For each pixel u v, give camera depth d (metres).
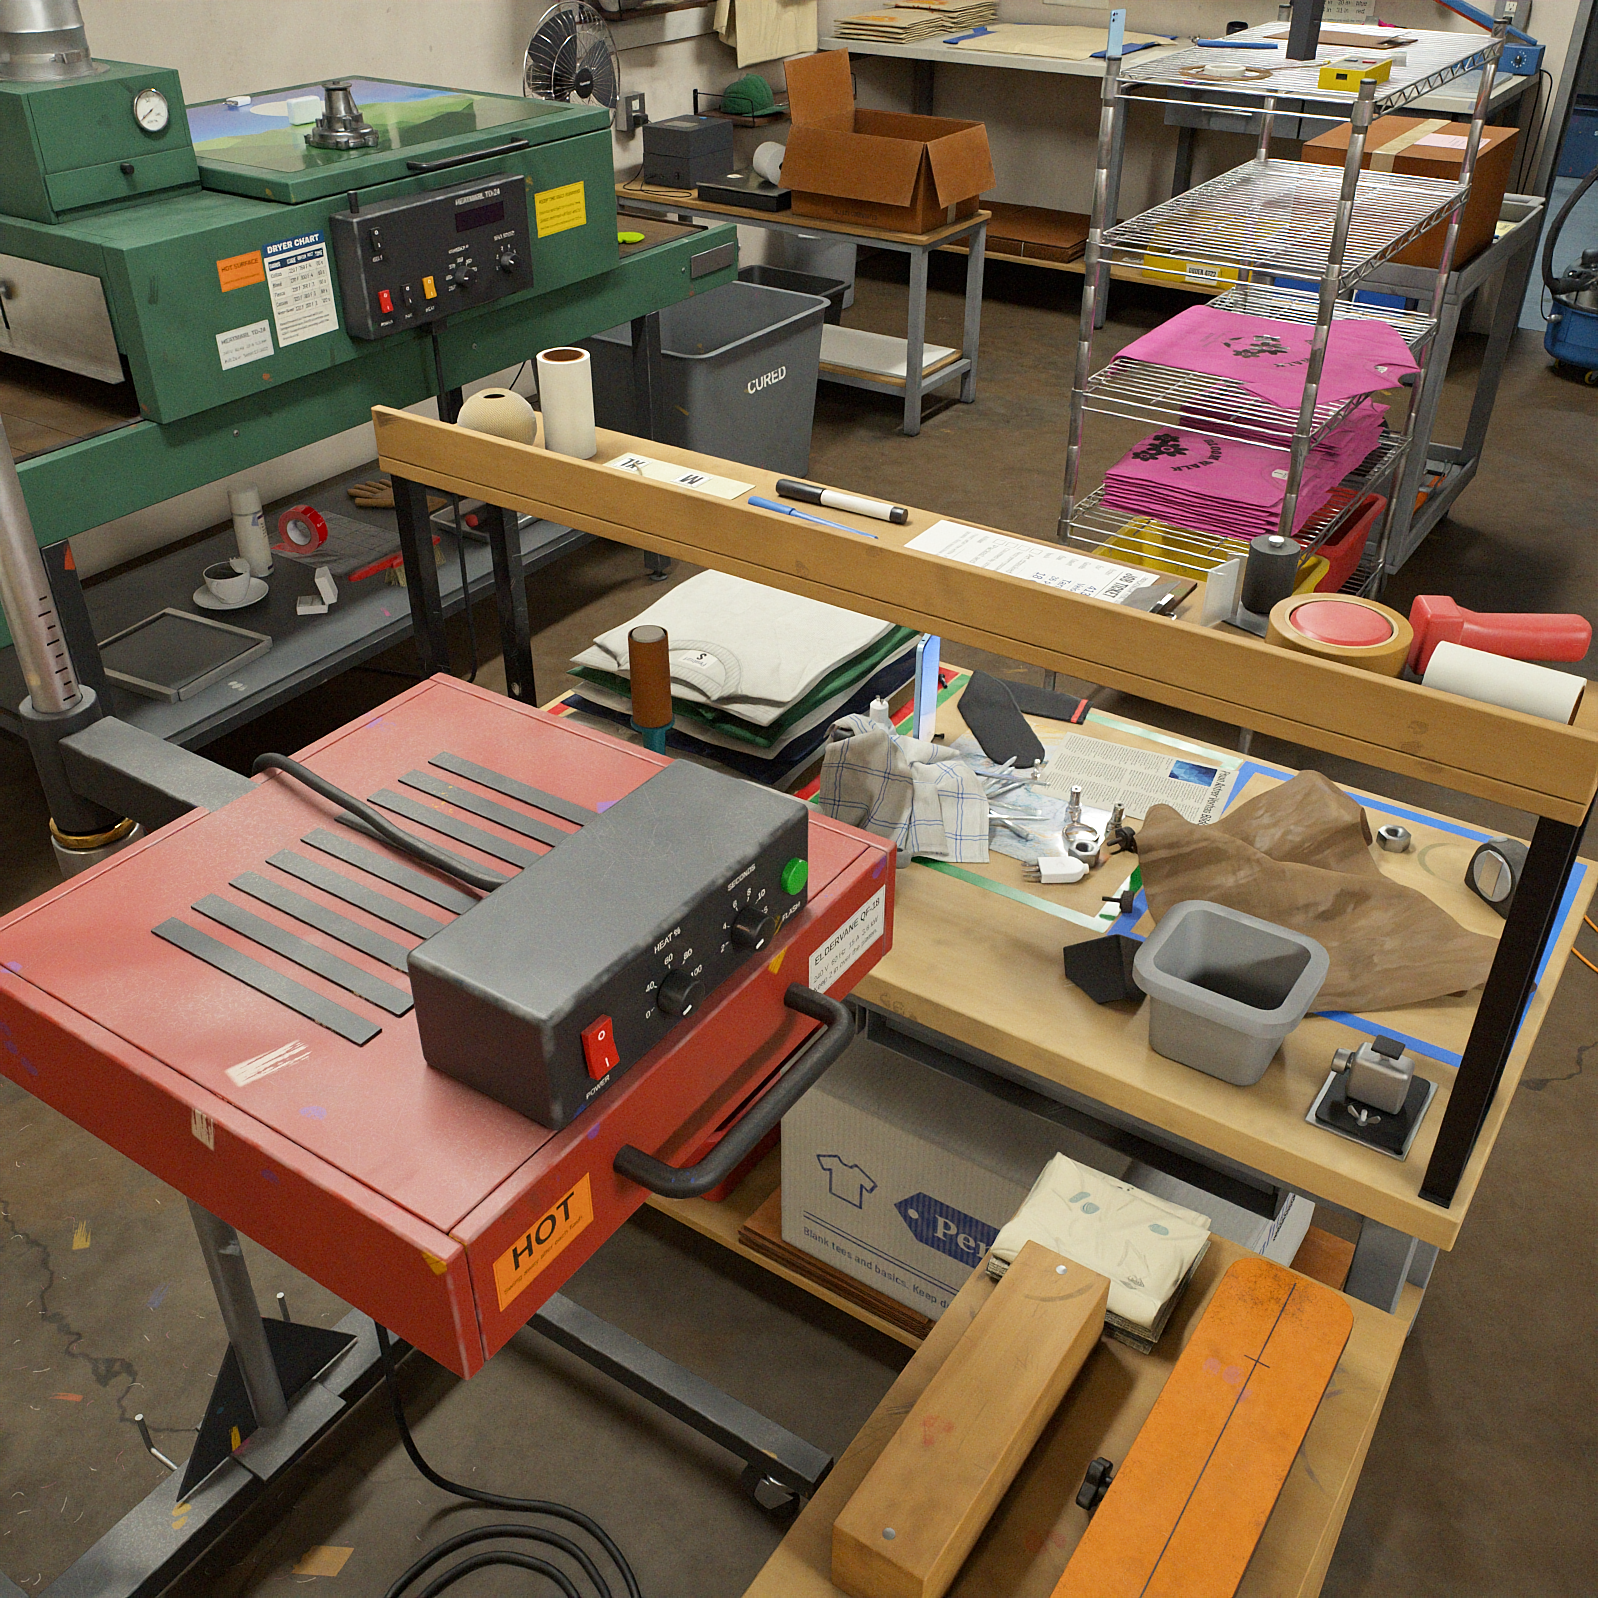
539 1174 0.858
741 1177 2.119
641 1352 1.861
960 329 5.769
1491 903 1.607
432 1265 0.816
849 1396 1.971
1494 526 4.260
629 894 0.930
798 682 1.805
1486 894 1.608
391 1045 0.944
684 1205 2.092
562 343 3.373
